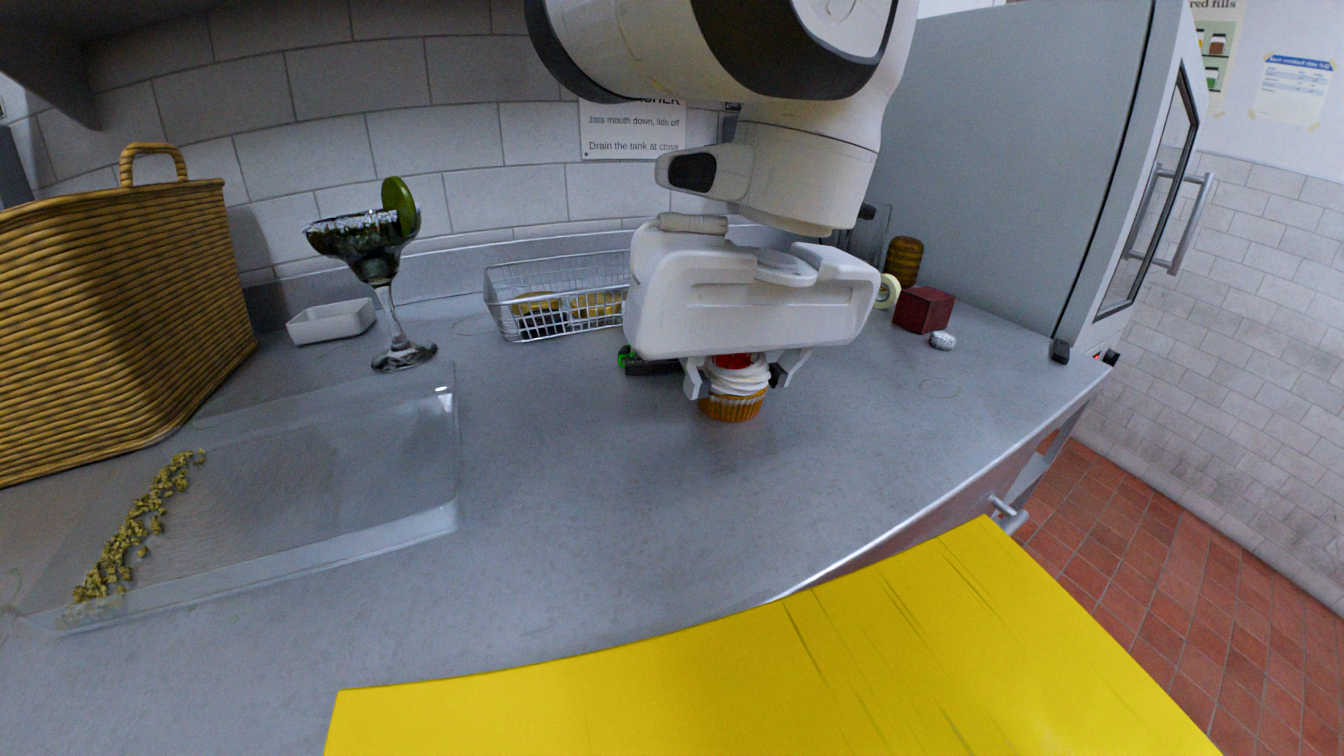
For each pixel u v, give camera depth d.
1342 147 0.489
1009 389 0.374
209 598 0.149
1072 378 0.402
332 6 0.350
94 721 0.079
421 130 0.484
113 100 0.256
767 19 0.102
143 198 0.224
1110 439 1.517
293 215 0.452
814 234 0.219
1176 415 1.224
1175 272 0.591
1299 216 0.678
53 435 0.183
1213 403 1.077
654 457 0.280
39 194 0.238
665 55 0.129
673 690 0.128
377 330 0.484
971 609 0.149
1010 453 0.285
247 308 0.458
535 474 0.261
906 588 0.161
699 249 0.218
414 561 0.194
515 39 0.476
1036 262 0.534
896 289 0.550
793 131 0.178
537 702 0.121
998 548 0.176
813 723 0.116
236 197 0.400
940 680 0.124
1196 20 0.763
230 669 0.123
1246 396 0.953
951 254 0.673
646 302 0.222
